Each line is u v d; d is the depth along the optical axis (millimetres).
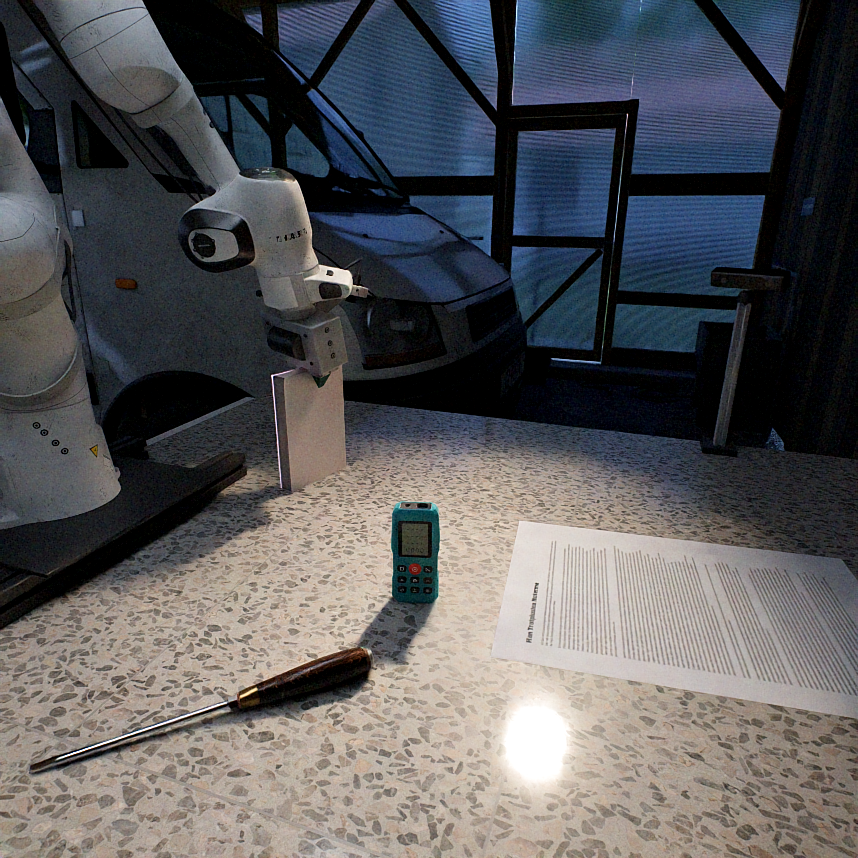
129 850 415
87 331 2025
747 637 635
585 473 1041
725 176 4460
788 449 3363
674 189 4593
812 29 3904
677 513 903
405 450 1134
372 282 1891
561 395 4595
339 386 999
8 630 632
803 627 652
